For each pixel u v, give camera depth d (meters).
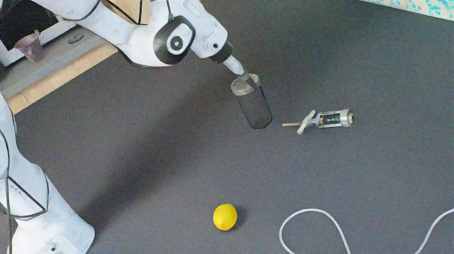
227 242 1.231
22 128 2.052
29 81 2.270
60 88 2.206
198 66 1.924
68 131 1.903
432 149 1.222
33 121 2.064
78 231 1.376
